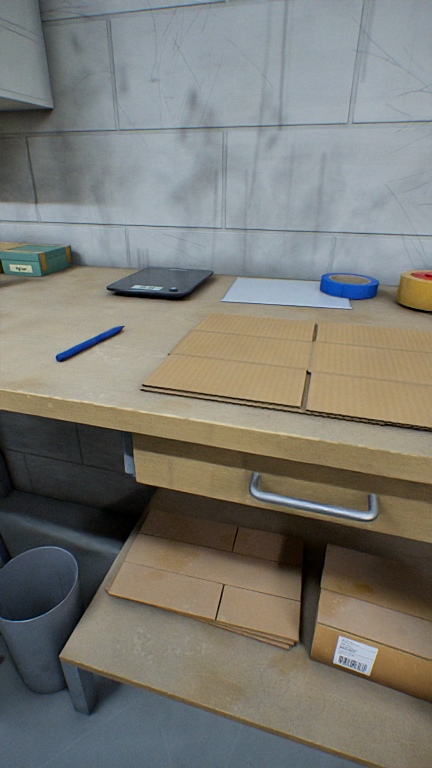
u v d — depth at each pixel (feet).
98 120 2.990
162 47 2.678
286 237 2.983
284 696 2.549
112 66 2.809
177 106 2.805
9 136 3.230
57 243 3.530
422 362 1.650
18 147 3.249
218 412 1.346
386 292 2.732
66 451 4.675
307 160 2.730
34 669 3.005
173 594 3.094
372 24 2.341
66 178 3.251
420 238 2.746
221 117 2.760
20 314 2.289
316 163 2.723
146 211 3.188
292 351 1.751
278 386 1.460
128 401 1.411
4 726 3.008
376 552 3.524
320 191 2.790
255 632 2.860
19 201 3.455
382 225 2.776
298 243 2.978
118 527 4.708
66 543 4.503
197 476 1.529
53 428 4.567
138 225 3.256
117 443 4.391
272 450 1.276
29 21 2.702
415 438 1.214
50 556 3.303
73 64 2.872
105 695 3.188
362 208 2.764
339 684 2.610
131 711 3.093
